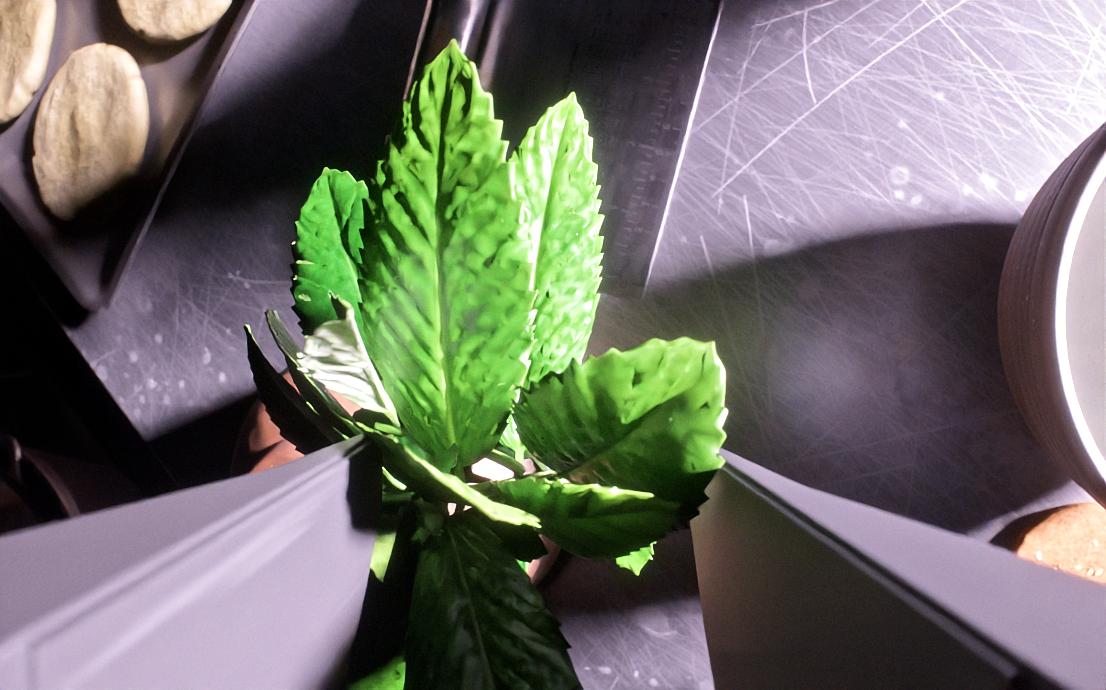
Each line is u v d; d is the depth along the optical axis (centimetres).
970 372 21.6
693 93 24.6
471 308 10.4
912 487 22.3
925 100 21.8
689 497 9.2
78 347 38.3
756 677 7.2
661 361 8.8
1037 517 20.9
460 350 10.6
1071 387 13.1
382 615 12.4
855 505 6.8
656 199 25.2
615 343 26.1
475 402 10.9
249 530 5.9
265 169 32.3
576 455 10.8
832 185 23.0
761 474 8.2
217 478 34.2
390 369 11.2
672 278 25.2
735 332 24.4
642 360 8.8
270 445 22.0
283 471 7.5
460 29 25.8
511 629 9.8
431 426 11.4
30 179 39.5
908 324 22.3
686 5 24.5
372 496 9.7
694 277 24.9
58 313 39.0
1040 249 13.8
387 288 10.7
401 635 12.4
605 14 25.7
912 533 5.9
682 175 24.9
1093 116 19.9
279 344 12.8
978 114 21.2
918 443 22.2
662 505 9.0
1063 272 13.1
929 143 21.8
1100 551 19.8
